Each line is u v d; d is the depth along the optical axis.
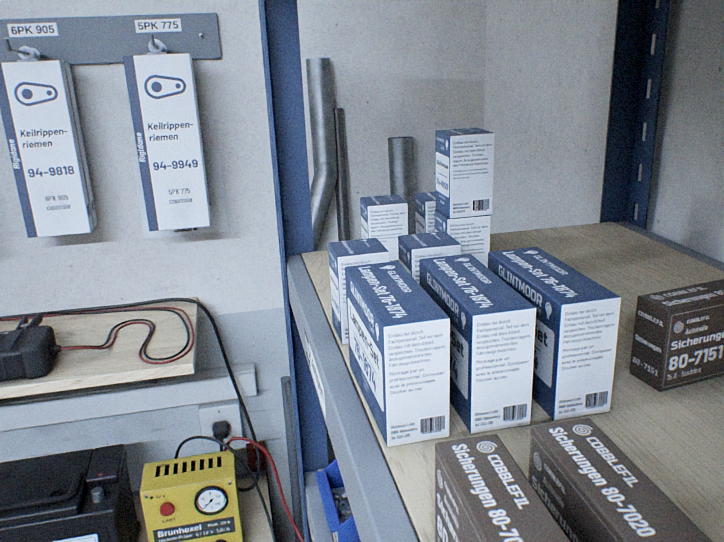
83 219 1.115
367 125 1.271
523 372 0.400
